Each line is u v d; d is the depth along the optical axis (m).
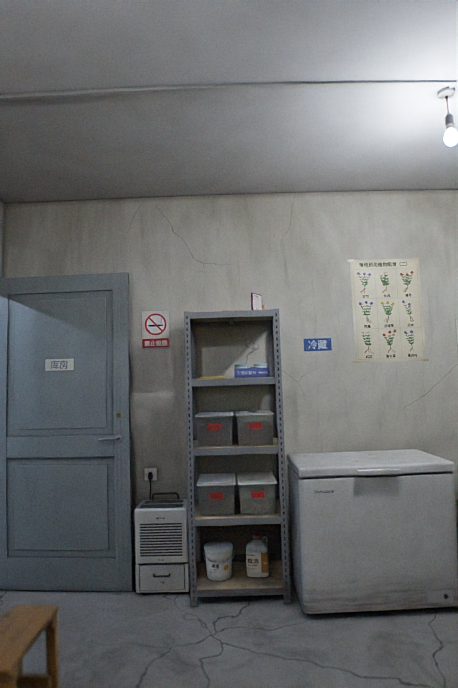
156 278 3.216
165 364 3.158
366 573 2.403
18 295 3.015
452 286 3.192
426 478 2.448
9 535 2.869
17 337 2.983
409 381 3.132
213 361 3.157
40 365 2.958
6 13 1.577
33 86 1.993
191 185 3.094
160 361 3.161
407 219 3.241
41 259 3.237
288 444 3.099
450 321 3.169
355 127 2.421
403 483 2.446
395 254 3.217
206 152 2.652
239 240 3.237
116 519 2.837
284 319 3.180
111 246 3.241
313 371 3.144
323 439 3.100
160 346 3.164
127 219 3.259
